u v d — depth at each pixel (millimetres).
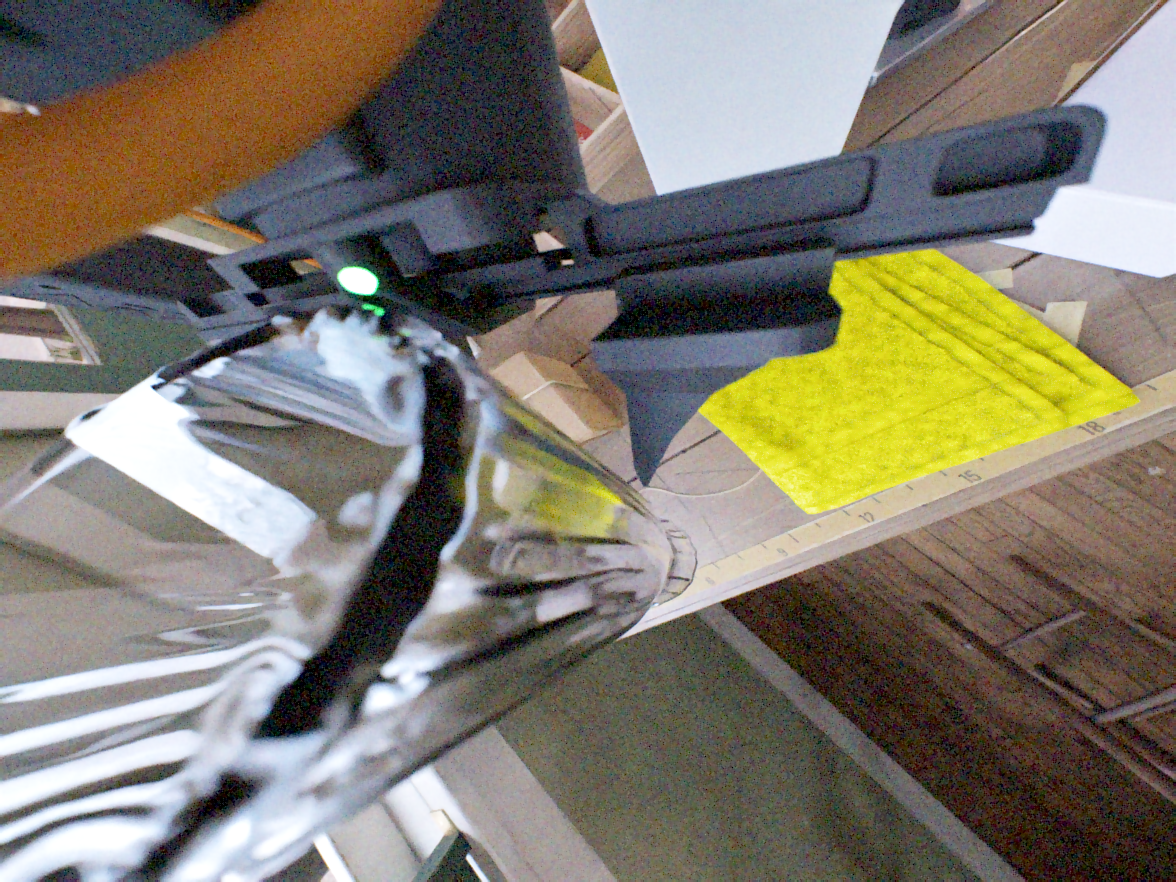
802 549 303
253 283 58
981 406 243
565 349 374
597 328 359
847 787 869
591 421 288
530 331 388
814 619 1121
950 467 263
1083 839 924
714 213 55
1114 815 900
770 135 201
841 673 1103
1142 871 888
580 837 466
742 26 142
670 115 179
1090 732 599
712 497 328
